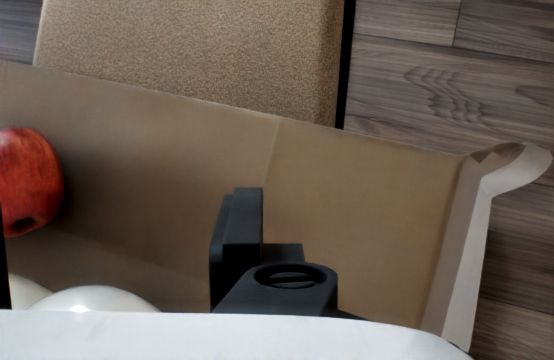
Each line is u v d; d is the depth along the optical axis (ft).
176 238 1.341
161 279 1.345
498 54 3.552
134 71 2.558
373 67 3.791
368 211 1.208
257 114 1.302
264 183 1.283
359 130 3.791
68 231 1.436
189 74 2.471
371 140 1.218
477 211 1.538
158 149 1.372
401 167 1.194
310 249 1.241
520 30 3.517
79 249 1.422
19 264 1.478
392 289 1.181
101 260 1.400
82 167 1.436
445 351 0.164
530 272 3.405
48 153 1.333
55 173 1.334
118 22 2.605
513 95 3.506
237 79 2.400
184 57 2.485
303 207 1.252
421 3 3.723
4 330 0.166
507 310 3.430
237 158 1.307
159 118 1.377
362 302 1.198
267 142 1.288
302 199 1.254
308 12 2.325
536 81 3.469
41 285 1.309
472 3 3.620
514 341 3.403
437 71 3.661
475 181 1.306
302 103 2.306
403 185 1.190
